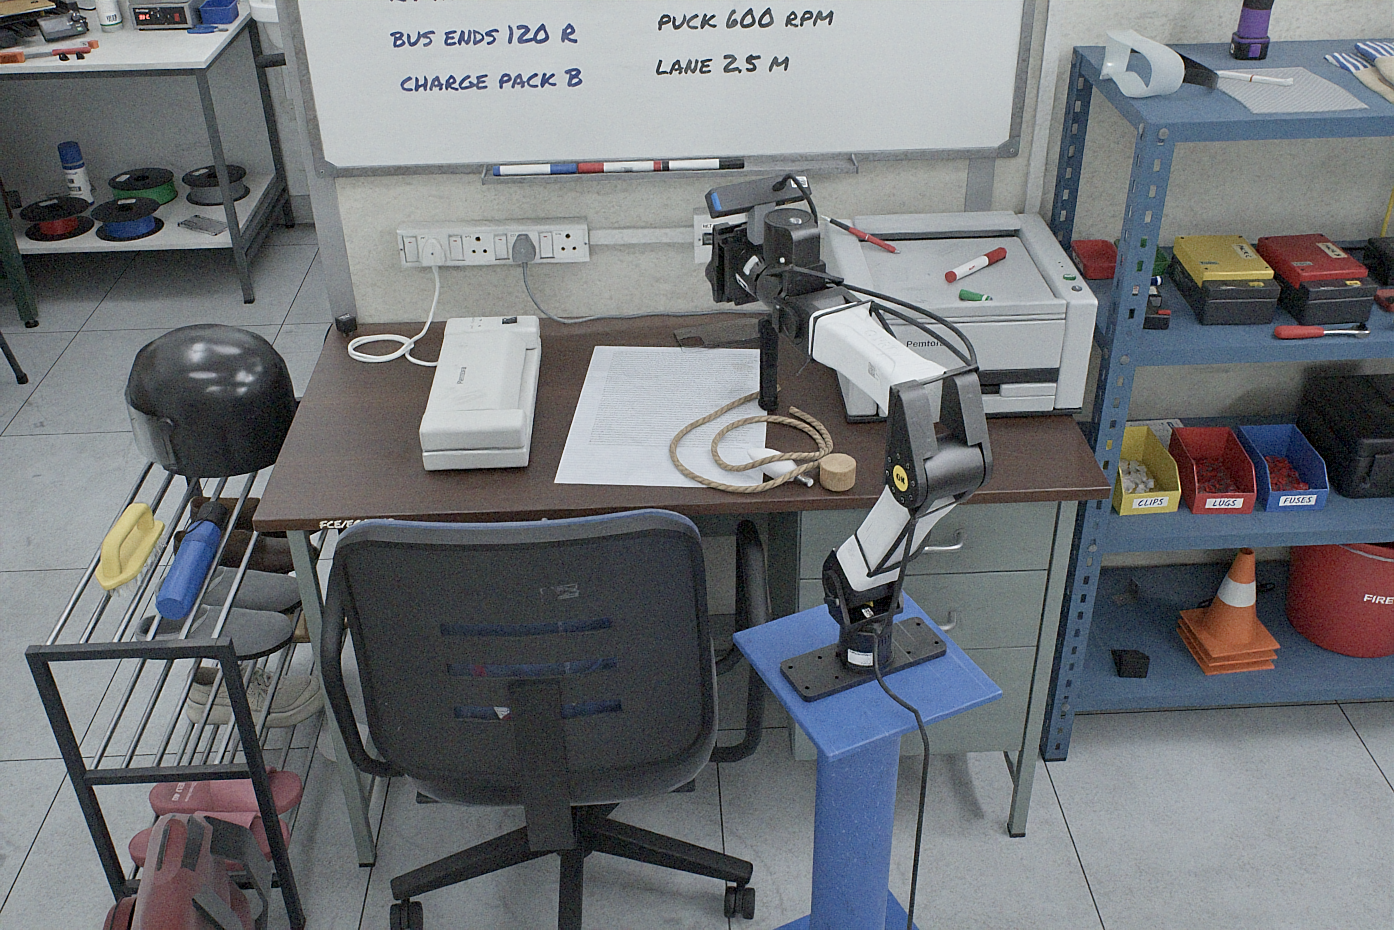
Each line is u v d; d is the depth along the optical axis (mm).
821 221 2323
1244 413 2577
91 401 3684
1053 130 2261
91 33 4032
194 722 2439
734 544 2686
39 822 2408
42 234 4148
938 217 2230
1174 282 2223
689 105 2196
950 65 2181
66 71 3768
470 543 1480
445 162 2229
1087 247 2320
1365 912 2202
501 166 2205
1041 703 2180
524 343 2192
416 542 1483
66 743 1965
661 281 2376
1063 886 2256
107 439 3514
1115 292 2016
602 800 1910
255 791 2033
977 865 2296
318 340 3969
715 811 2406
